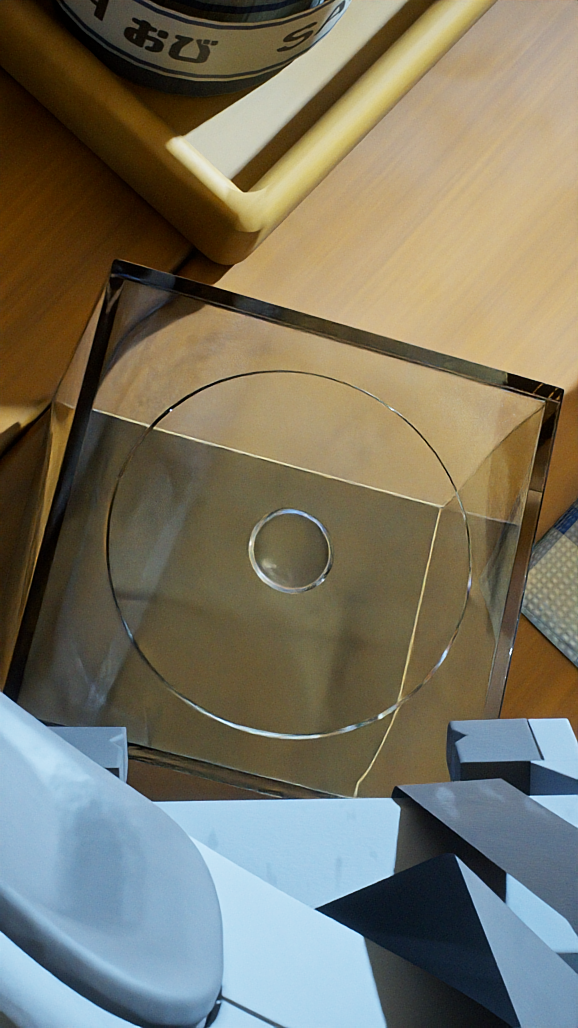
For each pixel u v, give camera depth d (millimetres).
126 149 442
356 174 468
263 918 125
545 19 485
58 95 445
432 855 221
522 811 223
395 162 470
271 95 461
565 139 480
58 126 456
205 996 109
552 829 214
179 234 457
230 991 115
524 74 481
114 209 455
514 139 477
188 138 455
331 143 442
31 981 102
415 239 468
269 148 459
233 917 123
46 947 104
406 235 467
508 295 469
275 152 459
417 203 469
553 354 469
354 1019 119
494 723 283
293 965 122
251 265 459
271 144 459
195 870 121
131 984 105
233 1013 113
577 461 465
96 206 454
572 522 460
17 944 104
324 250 463
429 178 471
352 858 221
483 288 469
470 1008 127
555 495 462
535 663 453
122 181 457
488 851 206
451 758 282
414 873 133
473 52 480
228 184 436
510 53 482
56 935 105
